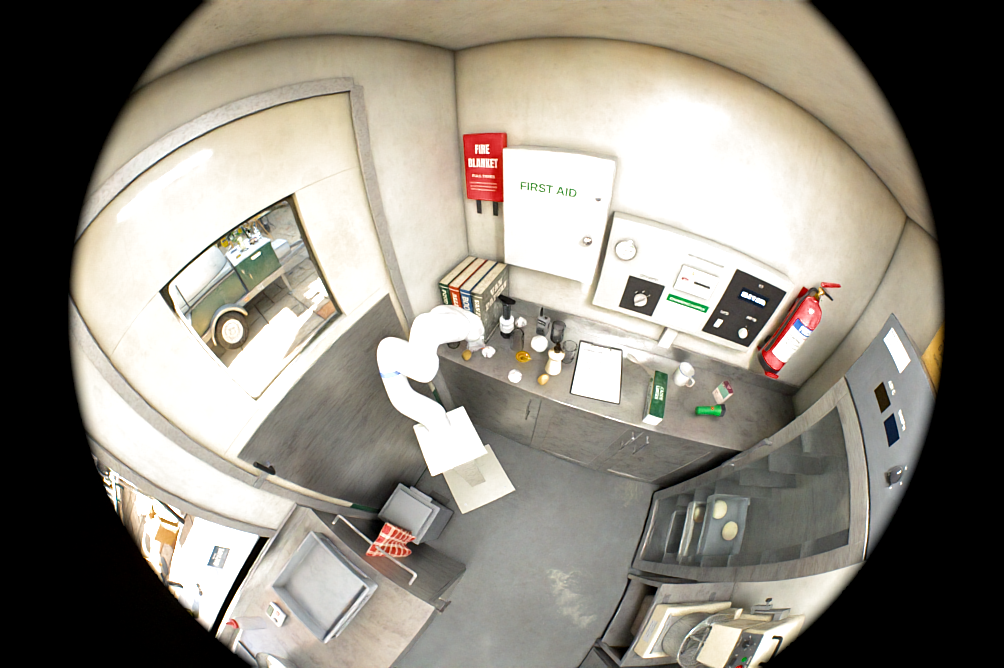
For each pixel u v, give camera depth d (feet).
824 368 1.812
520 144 2.601
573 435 3.882
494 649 1.601
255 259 7.623
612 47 1.377
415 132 2.159
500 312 4.088
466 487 4.578
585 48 1.497
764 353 2.303
